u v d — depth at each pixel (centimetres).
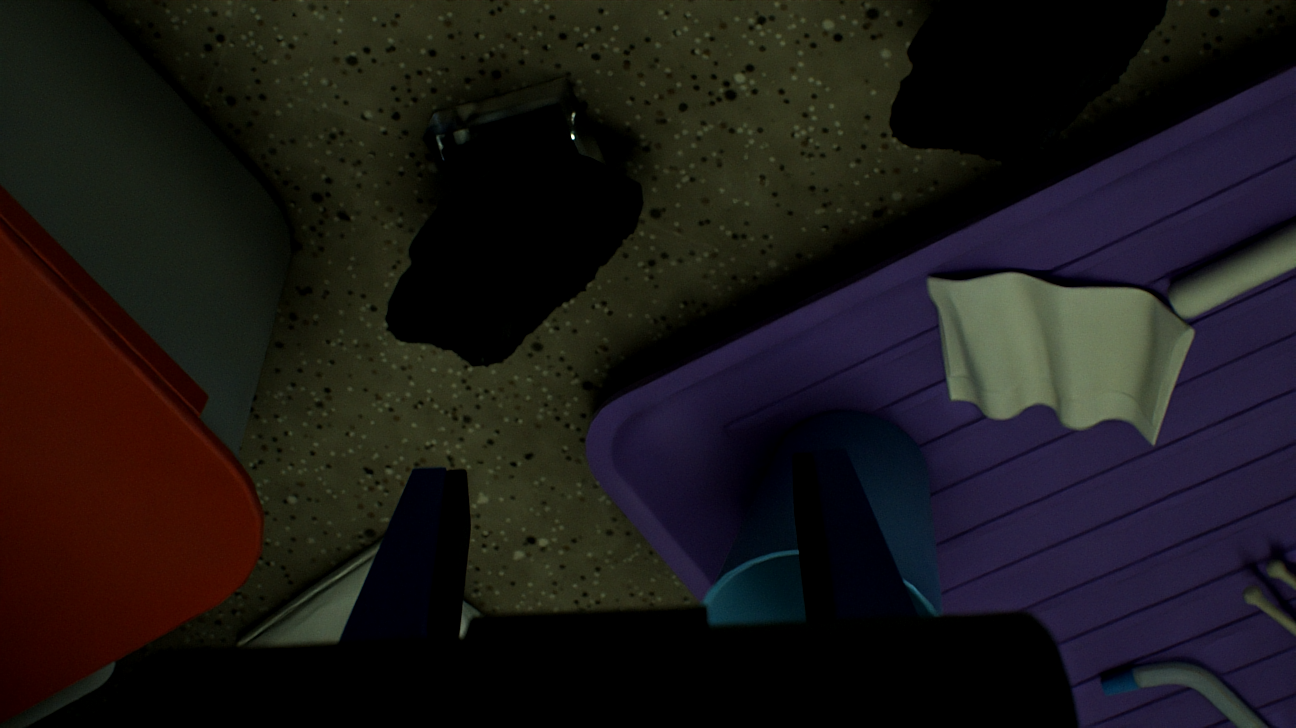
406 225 77.7
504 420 81.1
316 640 86.6
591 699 15.3
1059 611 81.5
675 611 16.4
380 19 74.0
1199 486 78.0
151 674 16.1
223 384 71.0
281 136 76.6
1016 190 73.9
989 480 79.1
